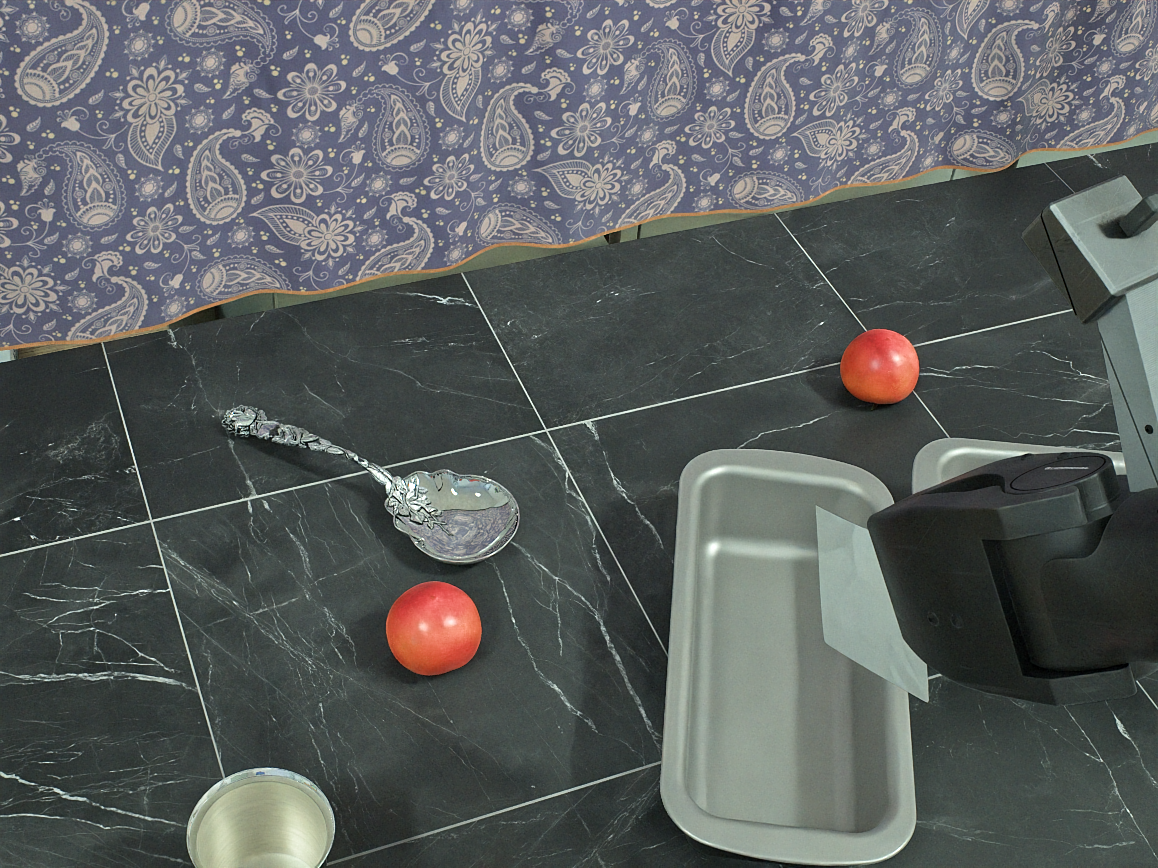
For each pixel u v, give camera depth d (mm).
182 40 993
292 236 1132
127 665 920
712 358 1157
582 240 1242
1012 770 916
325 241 1142
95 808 851
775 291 1219
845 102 1251
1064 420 1139
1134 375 559
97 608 948
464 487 1030
